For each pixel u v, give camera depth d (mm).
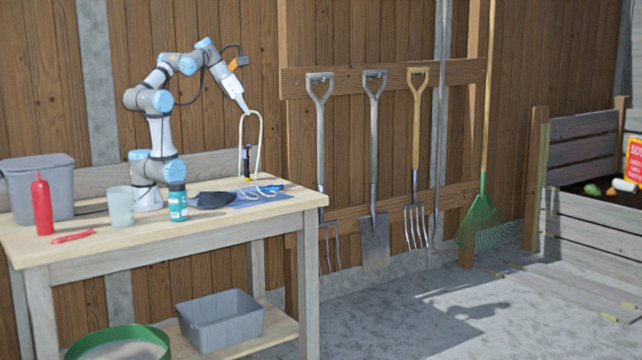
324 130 3018
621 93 4436
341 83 2820
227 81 2162
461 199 3461
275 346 2779
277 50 2785
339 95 3029
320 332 2902
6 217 2087
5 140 2212
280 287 3055
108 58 2331
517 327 2929
